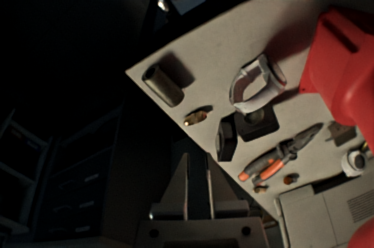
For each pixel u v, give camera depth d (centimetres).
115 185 104.5
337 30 21.9
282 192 60.7
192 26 25.9
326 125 39.4
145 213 114.4
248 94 33.1
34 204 134.7
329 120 38.4
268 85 24.3
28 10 93.3
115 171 108.3
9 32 100.1
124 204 104.3
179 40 26.3
